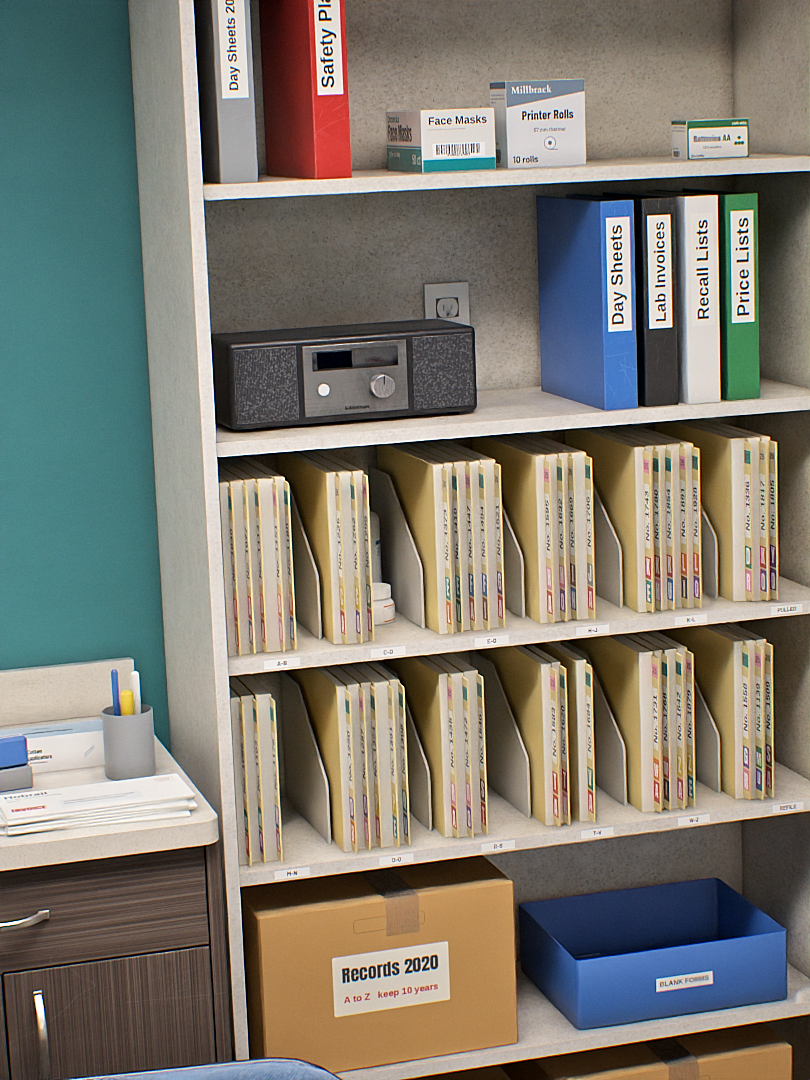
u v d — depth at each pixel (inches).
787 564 141.37
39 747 125.68
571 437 141.54
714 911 149.75
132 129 133.15
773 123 137.83
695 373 131.44
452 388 129.98
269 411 126.78
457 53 137.37
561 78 139.48
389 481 135.67
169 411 130.71
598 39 139.74
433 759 133.50
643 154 141.78
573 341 133.96
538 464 130.31
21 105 131.13
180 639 133.64
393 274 138.47
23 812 116.46
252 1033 133.19
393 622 133.74
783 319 138.91
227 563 126.05
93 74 132.00
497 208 139.66
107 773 124.37
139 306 134.95
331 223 136.86
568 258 133.54
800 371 137.38
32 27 130.60
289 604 127.50
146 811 117.24
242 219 135.29
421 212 138.34
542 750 133.46
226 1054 119.57
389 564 137.17
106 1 131.54
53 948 115.96
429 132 126.30
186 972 118.20
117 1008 117.45
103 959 117.01
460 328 129.74
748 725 136.25
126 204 133.76
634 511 132.90
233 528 124.91
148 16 126.54
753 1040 141.47
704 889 149.29
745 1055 139.70
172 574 134.21
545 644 137.67
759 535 135.00
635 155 141.64
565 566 131.01
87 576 136.68
